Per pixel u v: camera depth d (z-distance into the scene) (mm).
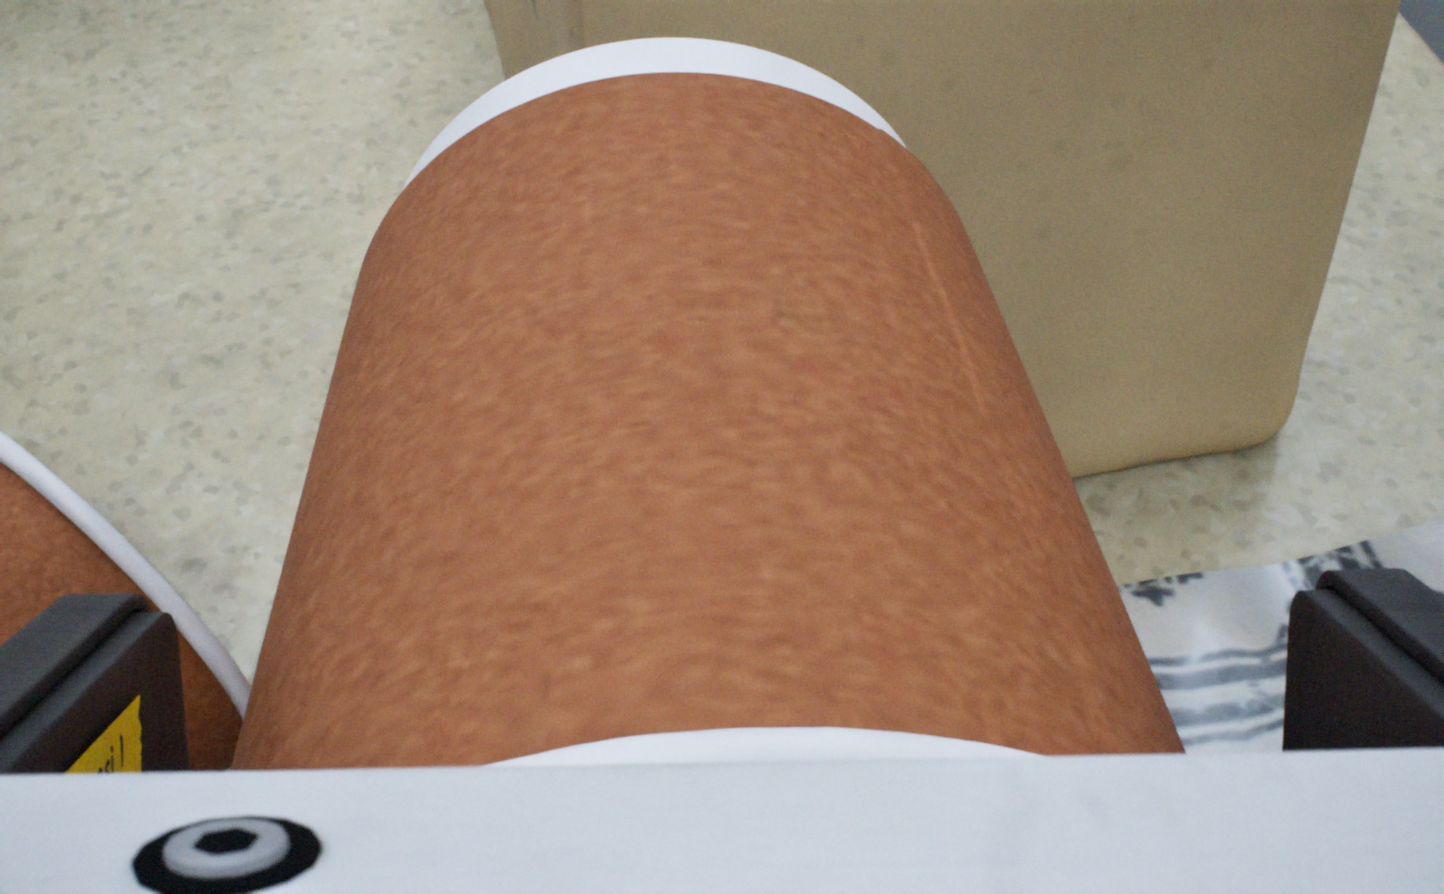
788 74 167
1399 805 54
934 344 137
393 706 109
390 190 422
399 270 152
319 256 407
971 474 125
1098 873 50
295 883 51
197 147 436
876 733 97
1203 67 288
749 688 102
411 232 156
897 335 135
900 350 133
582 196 145
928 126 285
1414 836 52
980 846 52
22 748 99
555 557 113
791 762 59
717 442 119
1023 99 285
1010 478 128
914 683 105
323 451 144
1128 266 316
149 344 388
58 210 421
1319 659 120
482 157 156
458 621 112
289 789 58
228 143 437
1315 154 305
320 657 119
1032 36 277
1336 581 122
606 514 115
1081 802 55
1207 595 328
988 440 130
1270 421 351
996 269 310
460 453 125
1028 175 297
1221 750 305
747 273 135
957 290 148
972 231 303
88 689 109
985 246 306
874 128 164
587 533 114
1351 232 402
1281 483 351
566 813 55
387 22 471
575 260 138
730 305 132
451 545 118
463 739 104
